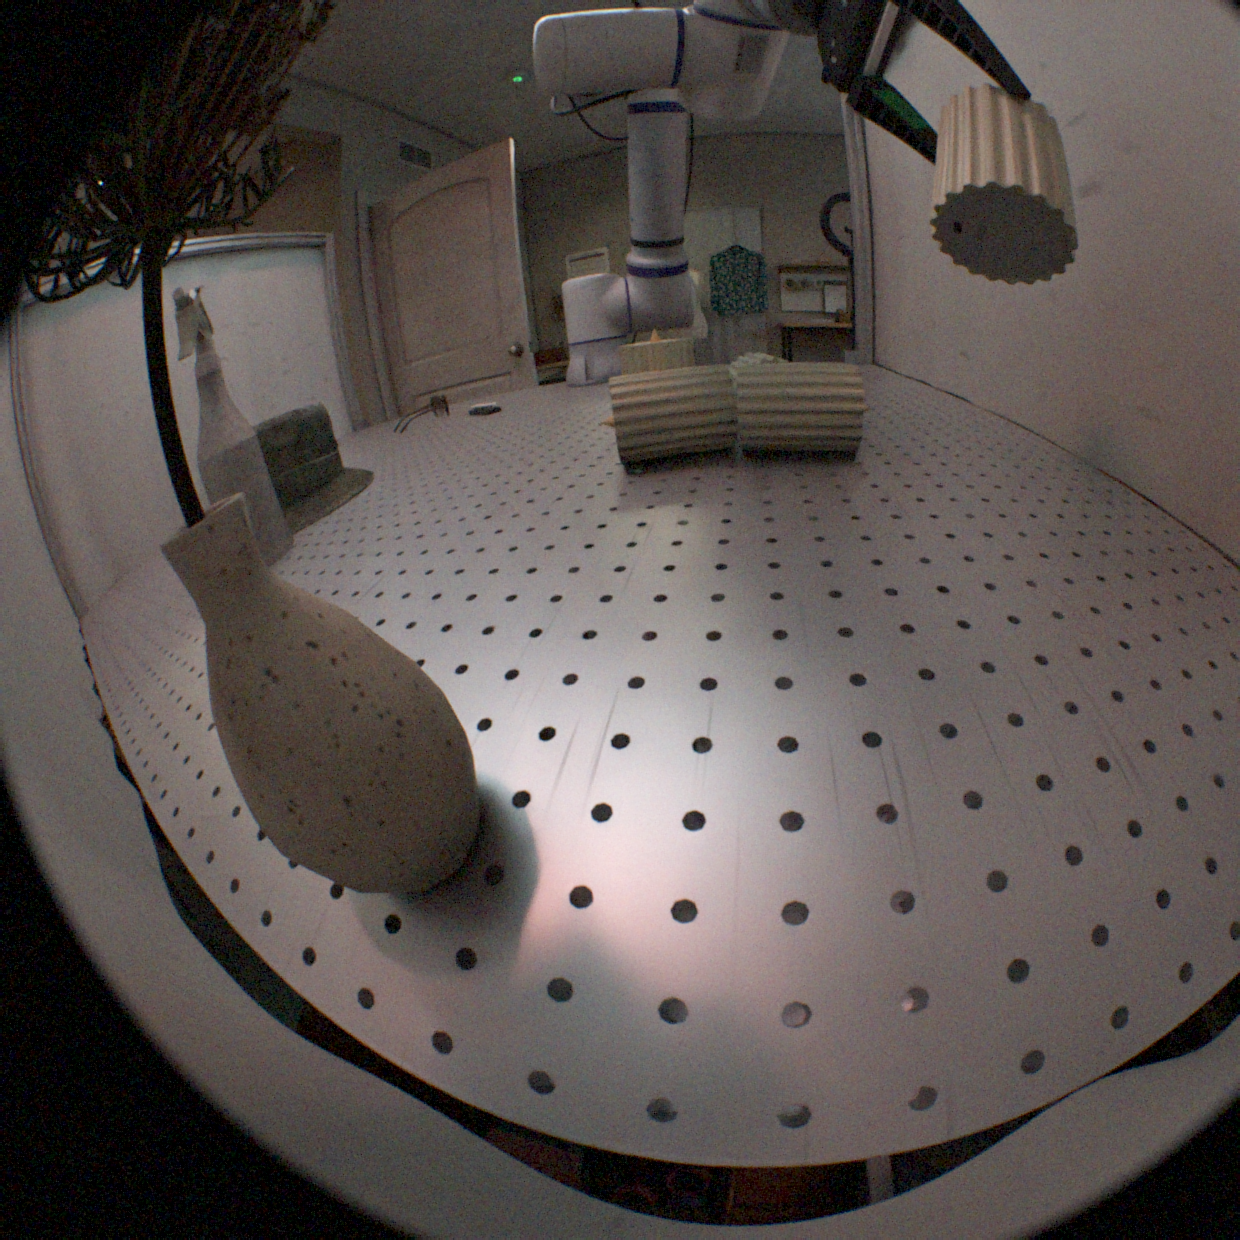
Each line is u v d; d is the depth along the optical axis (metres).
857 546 0.212
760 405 0.317
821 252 3.220
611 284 0.912
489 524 0.272
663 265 0.862
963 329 0.574
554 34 0.164
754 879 0.081
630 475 0.333
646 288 0.911
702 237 3.193
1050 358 0.367
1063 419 0.362
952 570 0.186
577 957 0.063
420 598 0.194
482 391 1.902
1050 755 0.095
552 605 0.184
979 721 0.112
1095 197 0.204
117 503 0.288
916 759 0.105
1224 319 0.125
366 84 0.746
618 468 0.352
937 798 0.093
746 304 3.404
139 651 0.126
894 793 0.097
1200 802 0.059
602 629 0.168
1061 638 0.136
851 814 0.094
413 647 0.159
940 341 0.651
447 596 0.195
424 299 1.641
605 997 0.055
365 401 1.702
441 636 0.166
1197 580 0.148
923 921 0.065
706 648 0.155
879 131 0.655
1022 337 0.416
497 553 0.233
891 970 0.057
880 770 0.104
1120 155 0.147
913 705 0.123
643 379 0.321
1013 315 0.423
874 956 0.060
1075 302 0.295
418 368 1.835
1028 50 0.156
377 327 1.674
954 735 0.113
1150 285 0.189
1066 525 0.217
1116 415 0.277
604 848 0.089
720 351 3.744
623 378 0.327
